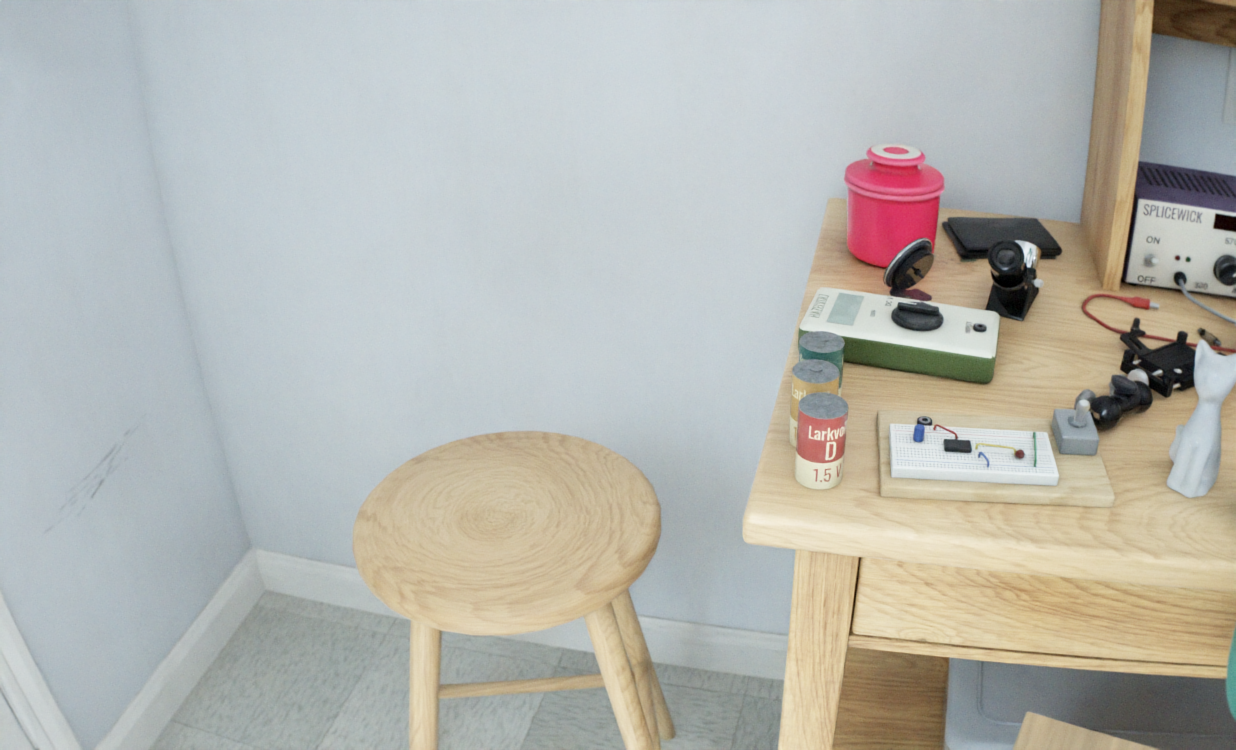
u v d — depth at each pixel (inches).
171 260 59.81
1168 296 37.88
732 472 57.58
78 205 50.88
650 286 52.99
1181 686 40.31
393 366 59.91
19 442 48.40
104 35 50.28
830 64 44.69
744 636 63.31
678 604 63.71
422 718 41.92
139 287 57.13
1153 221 36.87
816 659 31.48
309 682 65.21
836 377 28.97
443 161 52.25
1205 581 24.83
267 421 64.96
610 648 41.29
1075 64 41.40
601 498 43.10
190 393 63.32
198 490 65.05
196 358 63.58
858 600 30.14
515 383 58.27
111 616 56.75
